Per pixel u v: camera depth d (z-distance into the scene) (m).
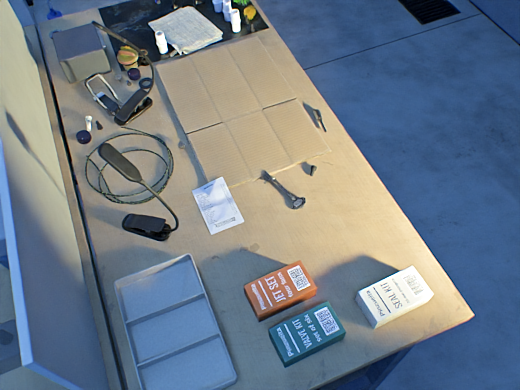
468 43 2.403
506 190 1.905
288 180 1.001
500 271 1.714
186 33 1.271
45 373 0.553
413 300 0.804
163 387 0.776
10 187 0.658
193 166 1.032
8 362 0.594
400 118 2.141
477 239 1.789
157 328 0.831
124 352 0.814
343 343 0.808
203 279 0.883
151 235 0.928
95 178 1.024
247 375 0.785
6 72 0.880
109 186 1.011
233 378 0.754
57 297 0.685
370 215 0.945
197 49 1.243
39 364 0.531
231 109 1.112
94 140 1.085
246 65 1.194
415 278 0.825
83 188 1.011
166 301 0.858
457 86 2.238
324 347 0.798
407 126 2.113
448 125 2.107
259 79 1.164
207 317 0.838
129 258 0.914
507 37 2.416
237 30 1.274
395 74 2.300
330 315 0.795
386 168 1.990
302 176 1.005
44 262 0.685
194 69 1.194
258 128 1.075
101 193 1.001
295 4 2.639
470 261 1.741
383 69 2.322
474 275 1.710
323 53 2.405
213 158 1.032
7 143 0.721
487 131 2.079
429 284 0.860
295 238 0.923
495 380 1.510
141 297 0.864
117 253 0.921
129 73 1.182
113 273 0.897
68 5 2.719
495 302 1.651
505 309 1.636
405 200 1.898
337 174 1.004
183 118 1.102
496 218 1.836
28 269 0.608
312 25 2.532
